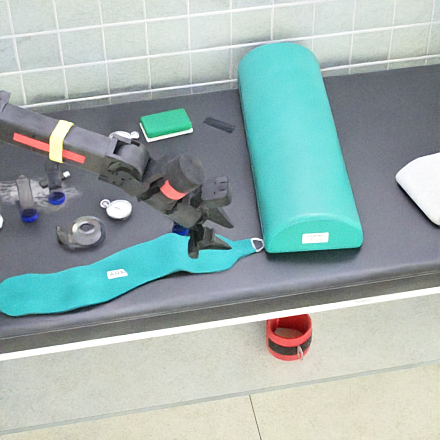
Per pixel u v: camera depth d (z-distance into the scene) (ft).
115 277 6.773
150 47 8.412
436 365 8.556
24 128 5.724
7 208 7.273
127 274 6.787
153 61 8.510
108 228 7.120
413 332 7.895
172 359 7.741
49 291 6.687
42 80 8.433
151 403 7.459
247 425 8.161
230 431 8.124
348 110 8.004
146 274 6.781
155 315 6.628
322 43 8.703
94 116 7.991
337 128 7.852
